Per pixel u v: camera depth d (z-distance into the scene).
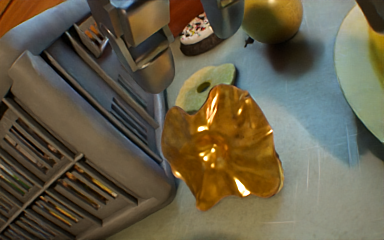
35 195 0.167
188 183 0.187
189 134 0.162
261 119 0.138
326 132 0.152
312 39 0.222
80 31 0.204
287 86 0.204
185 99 0.279
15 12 0.410
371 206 0.102
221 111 0.154
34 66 0.123
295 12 0.207
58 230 0.194
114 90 0.215
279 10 0.204
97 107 0.167
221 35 0.157
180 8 0.453
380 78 0.126
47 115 0.134
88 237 0.201
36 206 0.182
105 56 0.241
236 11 0.140
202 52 0.350
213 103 0.159
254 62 0.258
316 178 0.137
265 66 0.242
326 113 0.161
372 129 0.109
